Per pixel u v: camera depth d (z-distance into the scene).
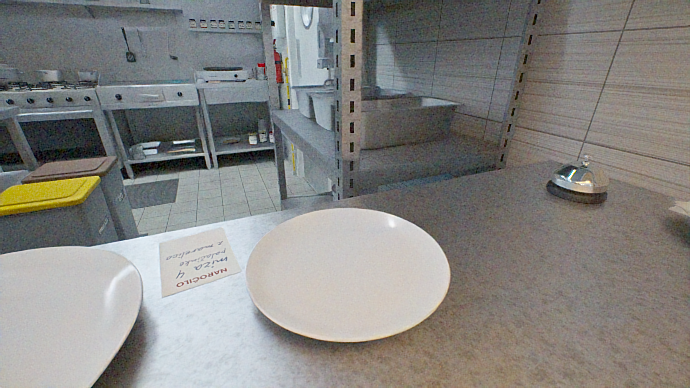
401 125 0.726
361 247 0.344
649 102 0.505
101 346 0.220
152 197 2.631
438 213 0.435
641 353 0.232
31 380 0.204
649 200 0.474
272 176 3.099
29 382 0.203
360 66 0.513
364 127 0.688
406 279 0.295
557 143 0.653
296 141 0.910
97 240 1.425
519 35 0.692
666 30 0.472
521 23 0.683
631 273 0.316
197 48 3.371
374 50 1.298
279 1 1.107
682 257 0.341
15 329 0.242
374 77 1.336
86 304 0.264
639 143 0.525
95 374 0.190
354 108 0.540
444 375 0.215
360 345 0.238
